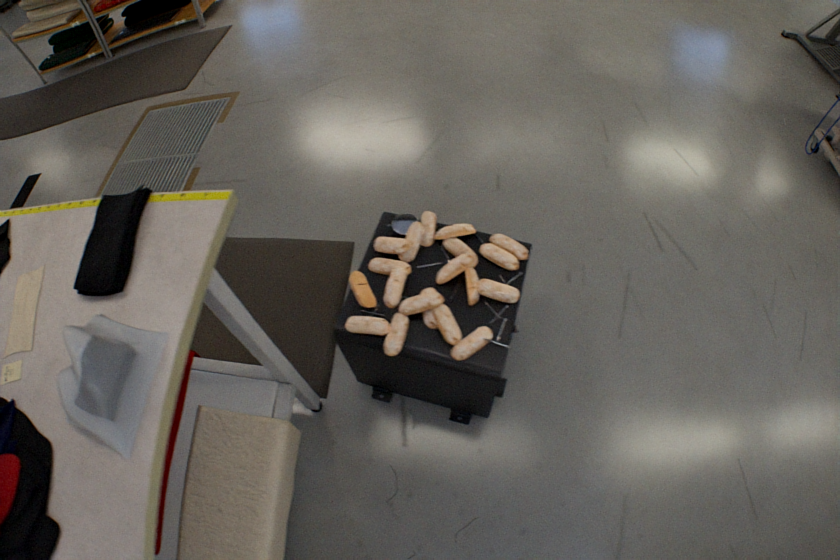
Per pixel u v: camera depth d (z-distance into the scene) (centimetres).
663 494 123.2
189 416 115.7
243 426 113.8
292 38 259.6
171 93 245.0
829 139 178.6
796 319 146.7
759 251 164.2
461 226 123.7
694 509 118.6
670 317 153.3
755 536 108.7
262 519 101.0
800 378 134.2
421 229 122.3
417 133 204.7
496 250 120.3
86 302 65.0
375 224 180.7
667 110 208.9
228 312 83.5
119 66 285.2
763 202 177.3
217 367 122.7
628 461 130.4
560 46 238.5
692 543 112.6
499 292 113.1
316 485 133.7
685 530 115.5
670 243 168.6
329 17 270.1
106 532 45.9
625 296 158.8
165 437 55.7
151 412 55.3
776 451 122.3
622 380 143.8
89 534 45.5
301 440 141.1
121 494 49.1
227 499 104.0
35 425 53.7
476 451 136.6
